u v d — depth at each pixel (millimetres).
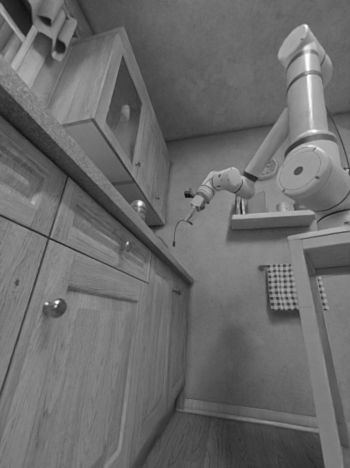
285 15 1338
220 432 1113
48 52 1072
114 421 547
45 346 349
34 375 327
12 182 309
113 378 550
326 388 458
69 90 1043
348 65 1578
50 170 373
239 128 2140
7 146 300
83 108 950
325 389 459
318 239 563
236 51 1530
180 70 1665
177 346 1243
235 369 1376
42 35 1027
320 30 1398
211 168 2049
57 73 1126
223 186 1064
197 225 1847
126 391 622
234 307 1521
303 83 722
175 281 1250
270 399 1275
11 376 293
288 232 1634
